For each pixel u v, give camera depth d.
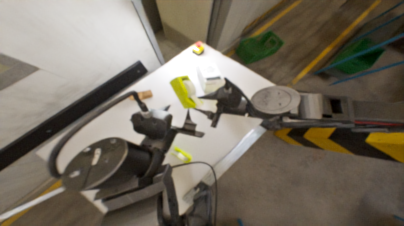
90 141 0.599
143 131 0.134
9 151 0.615
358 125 0.280
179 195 0.553
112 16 0.467
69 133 0.068
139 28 0.582
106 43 0.533
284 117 0.195
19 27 0.338
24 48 0.377
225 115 0.654
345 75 1.591
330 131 0.943
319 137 0.969
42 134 0.672
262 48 1.819
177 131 0.210
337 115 0.164
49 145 0.589
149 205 0.103
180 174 0.575
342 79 1.574
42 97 0.532
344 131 0.859
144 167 0.118
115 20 0.485
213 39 1.300
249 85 0.704
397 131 0.212
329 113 0.164
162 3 1.259
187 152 0.601
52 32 0.390
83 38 0.460
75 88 0.606
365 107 0.174
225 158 0.580
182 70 0.716
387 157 0.722
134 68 0.748
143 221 0.094
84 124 0.070
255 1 1.167
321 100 0.169
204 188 0.464
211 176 0.558
